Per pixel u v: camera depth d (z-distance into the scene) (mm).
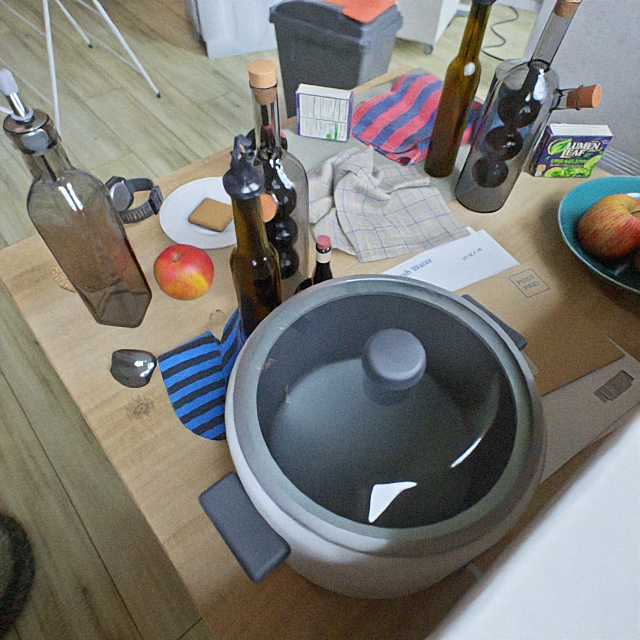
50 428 1289
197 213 669
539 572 179
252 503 329
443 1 2210
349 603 417
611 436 223
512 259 646
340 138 783
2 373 1383
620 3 971
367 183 675
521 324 580
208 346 552
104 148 1986
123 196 679
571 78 1111
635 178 674
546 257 650
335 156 715
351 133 803
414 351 300
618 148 1111
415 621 410
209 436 497
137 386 526
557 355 556
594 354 557
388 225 665
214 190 703
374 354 299
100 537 1135
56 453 1250
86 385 535
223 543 443
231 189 359
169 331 577
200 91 2238
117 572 1094
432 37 2337
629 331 582
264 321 373
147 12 2683
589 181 669
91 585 1079
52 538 1134
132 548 1122
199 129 2069
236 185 357
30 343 1441
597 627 170
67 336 572
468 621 171
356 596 386
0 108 381
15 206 1782
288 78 1897
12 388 1356
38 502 1180
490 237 669
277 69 2356
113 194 662
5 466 1230
